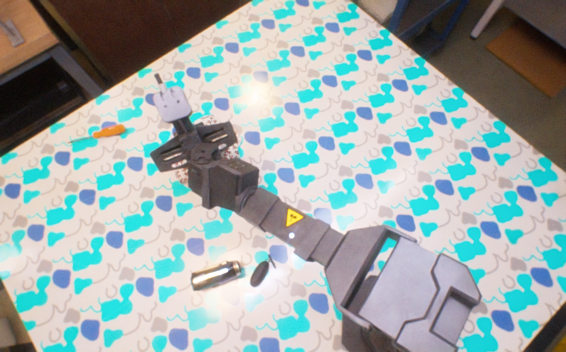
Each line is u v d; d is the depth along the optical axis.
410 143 0.808
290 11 0.969
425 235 0.728
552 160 1.542
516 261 0.704
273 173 0.788
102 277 0.710
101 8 0.955
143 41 1.129
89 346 0.663
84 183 0.789
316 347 0.654
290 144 0.814
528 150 0.795
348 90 0.867
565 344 1.231
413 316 0.280
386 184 0.772
